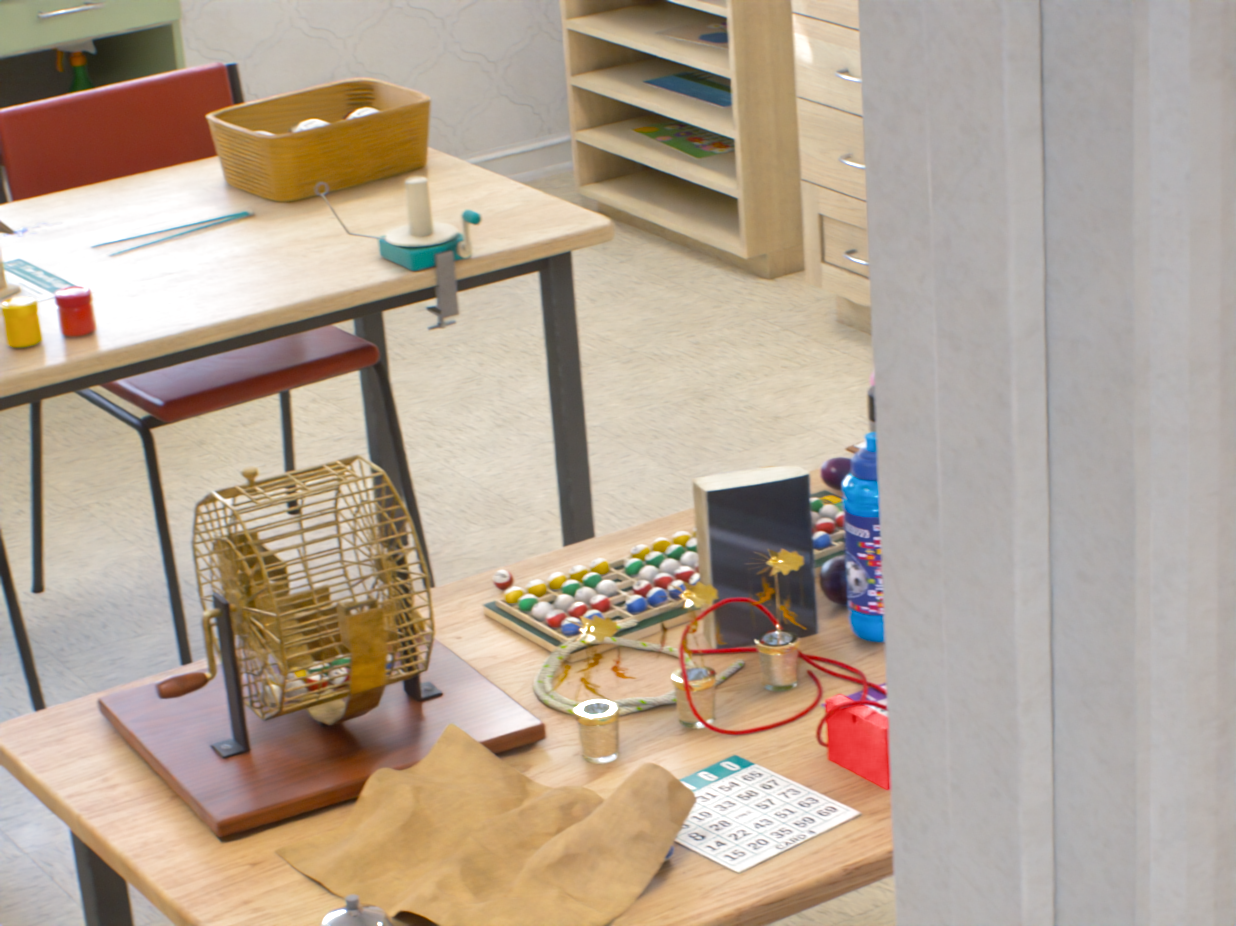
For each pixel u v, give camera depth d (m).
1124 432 0.832
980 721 0.908
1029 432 0.855
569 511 4.689
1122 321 0.818
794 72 6.436
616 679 2.871
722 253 6.704
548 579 3.232
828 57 5.919
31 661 4.728
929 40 0.832
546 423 5.857
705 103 6.636
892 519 0.940
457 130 7.246
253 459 5.775
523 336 6.332
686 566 3.228
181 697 3.029
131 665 4.955
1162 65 0.786
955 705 0.917
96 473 5.759
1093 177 0.811
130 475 5.738
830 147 6.003
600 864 2.677
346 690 2.868
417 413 5.950
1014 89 0.811
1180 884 0.887
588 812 2.783
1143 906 0.894
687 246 6.819
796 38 5.991
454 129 7.241
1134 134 0.792
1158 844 0.885
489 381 6.093
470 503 5.507
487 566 5.239
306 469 2.882
